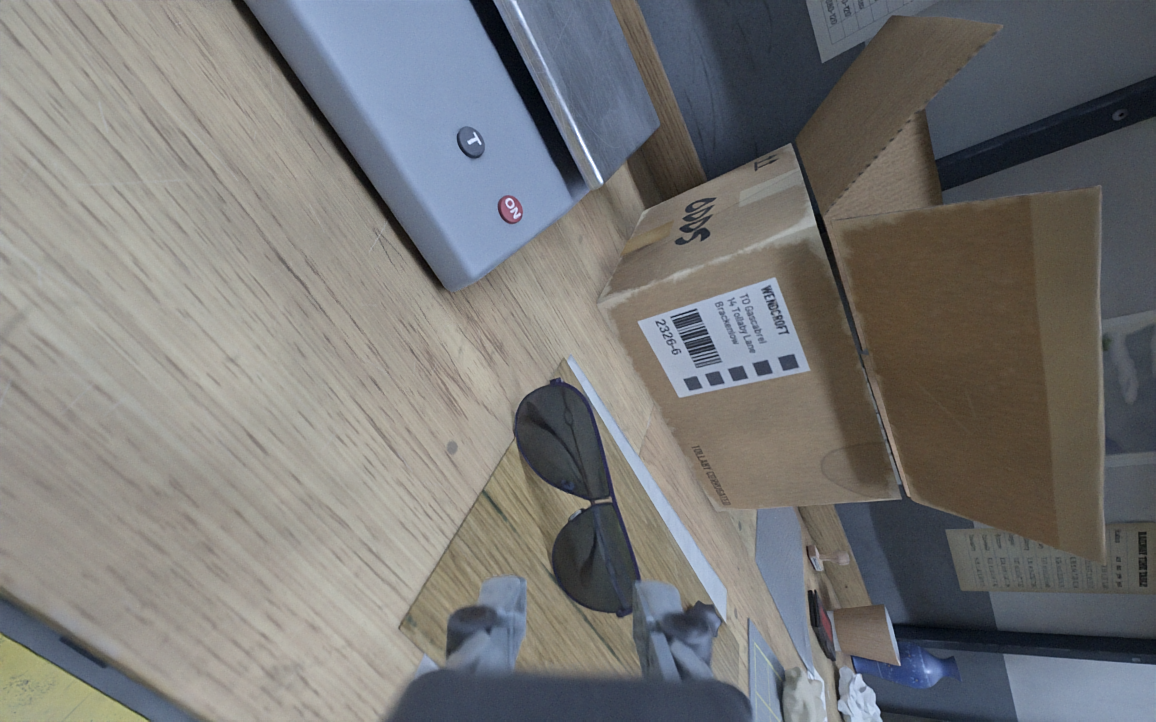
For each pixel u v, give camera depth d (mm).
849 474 454
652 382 462
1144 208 564
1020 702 1149
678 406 470
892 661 848
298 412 180
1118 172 554
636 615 128
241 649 146
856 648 880
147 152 160
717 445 486
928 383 347
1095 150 550
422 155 224
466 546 228
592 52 327
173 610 136
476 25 251
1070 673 1038
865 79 392
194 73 180
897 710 1348
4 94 134
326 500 180
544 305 349
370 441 202
